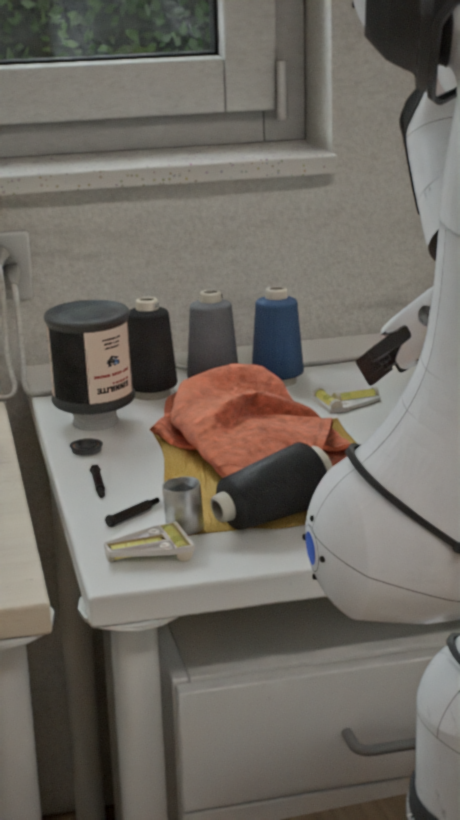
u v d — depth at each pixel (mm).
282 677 1153
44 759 1878
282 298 1529
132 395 1430
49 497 1757
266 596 1098
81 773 1798
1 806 1132
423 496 762
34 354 1692
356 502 775
